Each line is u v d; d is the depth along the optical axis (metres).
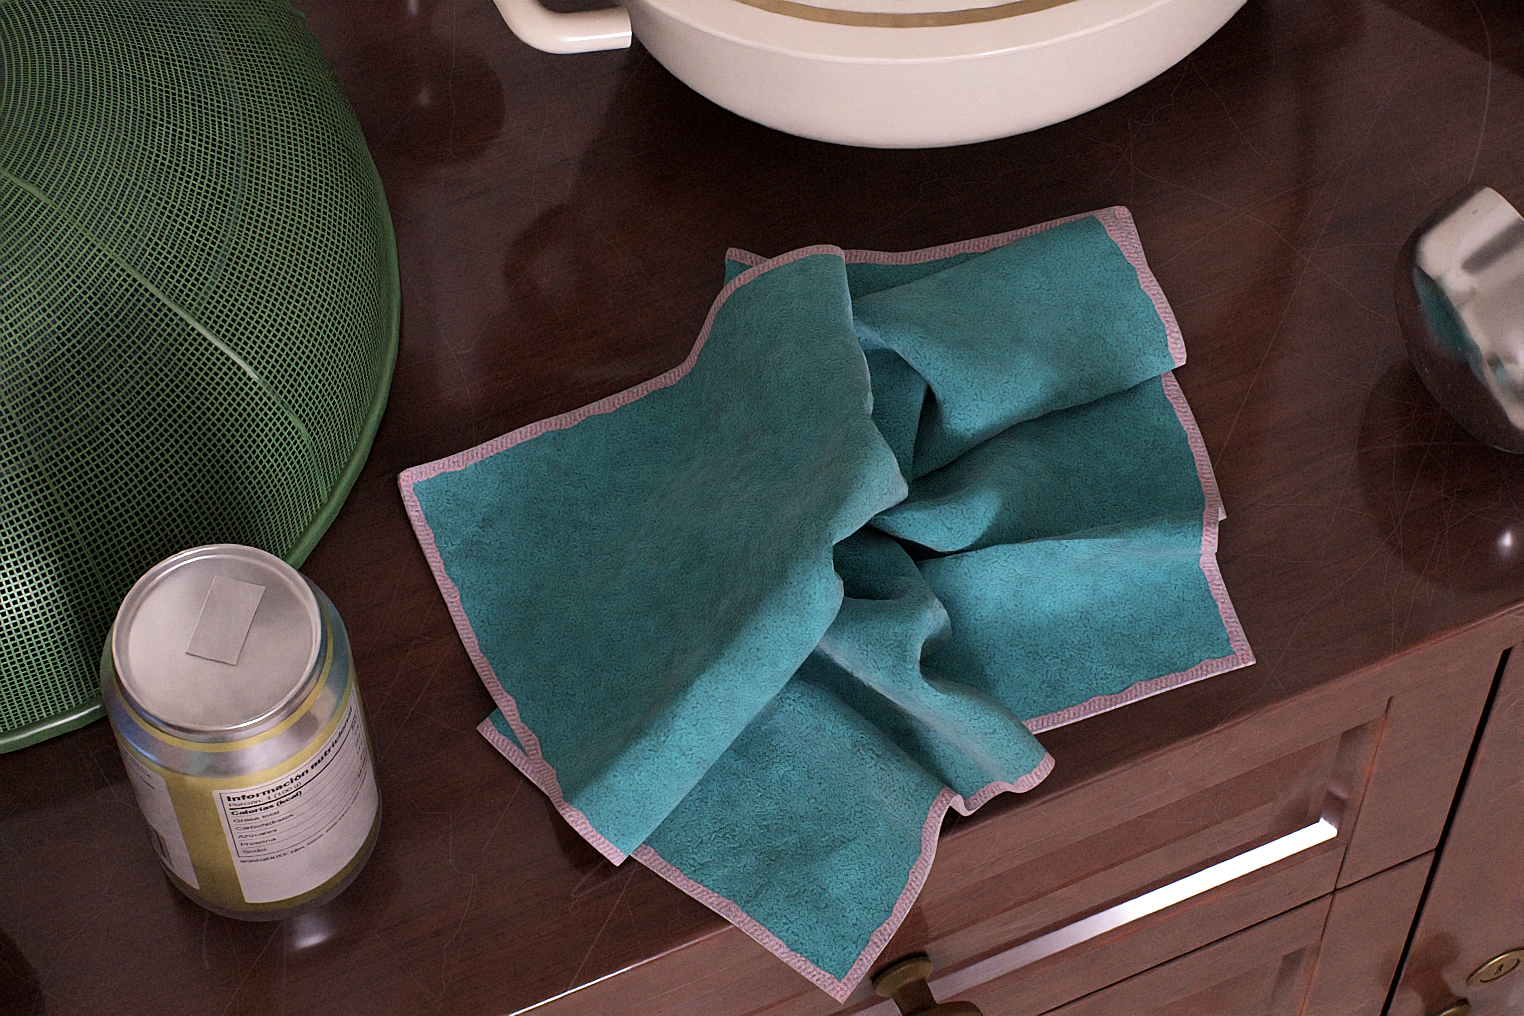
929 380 1.182
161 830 1.074
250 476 1.129
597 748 1.131
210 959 1.115
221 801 1.039
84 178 1.105
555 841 1.133
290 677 1.026
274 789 1.039
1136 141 1.251
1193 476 1.188
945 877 1.155
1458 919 1.431
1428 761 1.281
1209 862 1.297
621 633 1.149
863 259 1.221
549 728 1.142
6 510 1.094
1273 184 1.243
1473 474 1.191
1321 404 1.203
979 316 1.197
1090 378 1.195
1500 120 1.255
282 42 1.258
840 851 1.127
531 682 1.150
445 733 1.150
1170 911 1.300
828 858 1.127
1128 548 1.149
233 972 1.113
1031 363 1.187
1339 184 1.243
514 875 1.128
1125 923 1.295
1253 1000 1.433
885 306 1.195
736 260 1.215
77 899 1.124
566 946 1.117
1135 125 1.254
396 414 1.202
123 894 1.125
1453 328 1.138
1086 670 1.157
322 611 1.039
